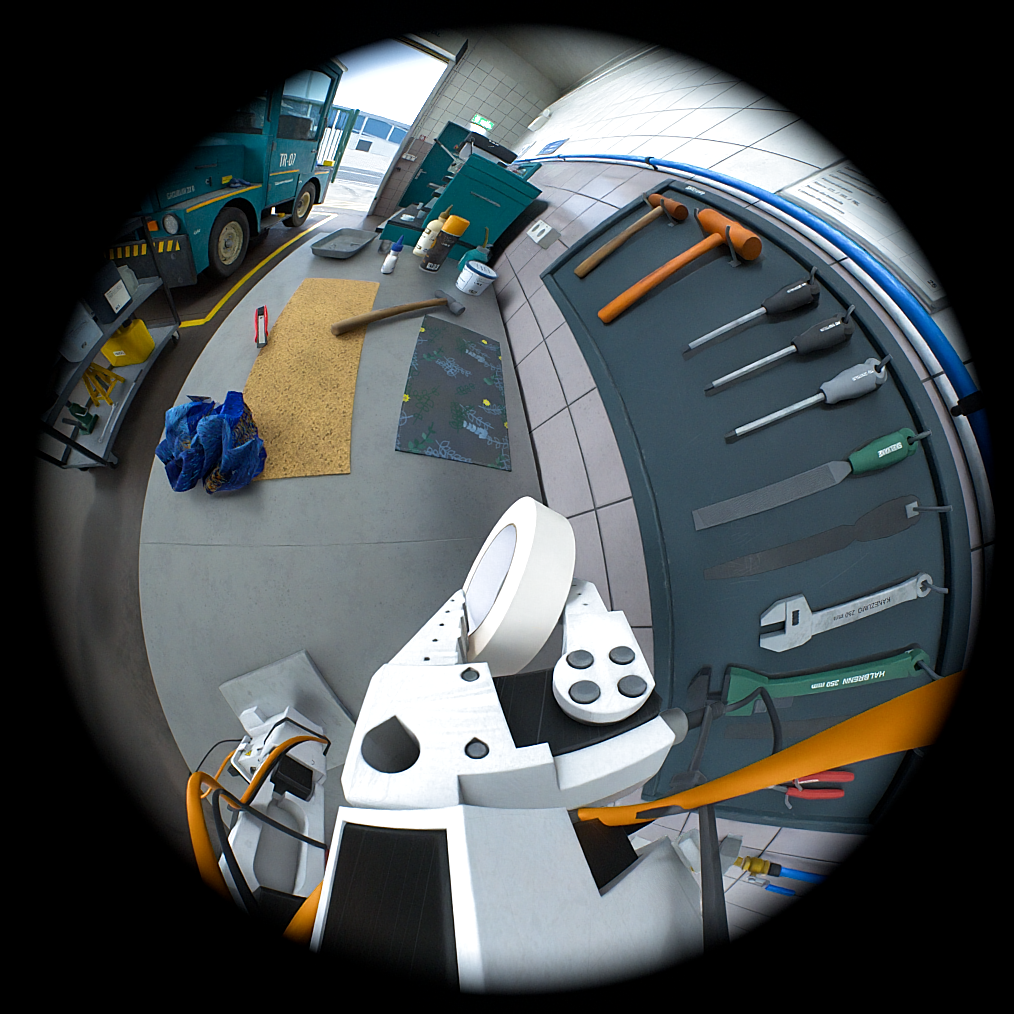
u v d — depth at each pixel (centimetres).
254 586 15.7
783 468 14.9
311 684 15.5
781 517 15.3
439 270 48.8
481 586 15.5
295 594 19.2
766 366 14.2
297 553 20.6
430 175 100.6
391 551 28.3
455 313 45.5
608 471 37.3
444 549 32.8
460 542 34.5
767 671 13.1
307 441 23.5
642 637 31.1
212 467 13.3
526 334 52.4
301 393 23.3
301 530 21.6
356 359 29.6
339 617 21.9
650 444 29.8
